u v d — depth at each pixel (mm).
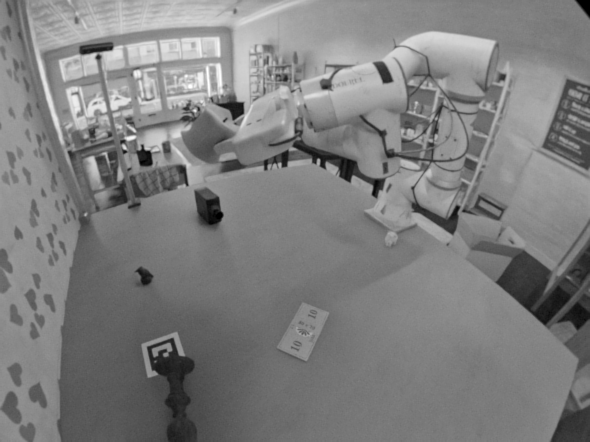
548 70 1236
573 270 1627
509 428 317
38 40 3458
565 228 1679
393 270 674
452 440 330
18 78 440
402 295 603
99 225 889
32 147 539
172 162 1548
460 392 396
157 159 1634
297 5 3865
